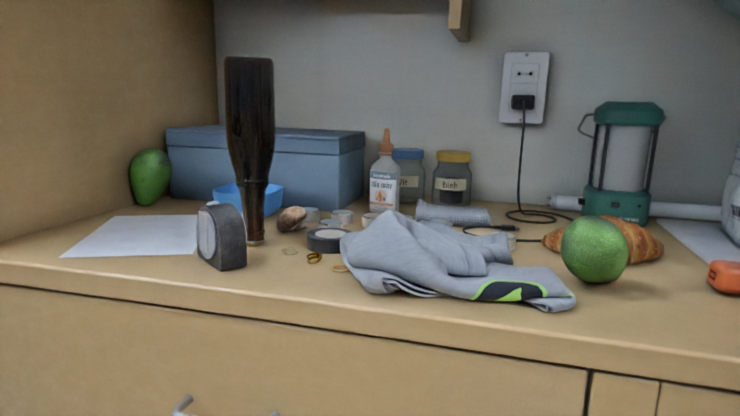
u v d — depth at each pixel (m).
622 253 0.503
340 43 1.009
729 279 0.521
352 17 0.993
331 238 0.637
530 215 0.878
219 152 0.894
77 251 0.619
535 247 0.687
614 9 0.876
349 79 1.020
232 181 0.900
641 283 0.562
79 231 0.708
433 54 0.967
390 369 0.489
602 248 0.495
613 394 0.438
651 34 0.869
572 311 0.481
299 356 0.512
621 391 0.435
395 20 0.973
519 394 0.460
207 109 1.069
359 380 0.500
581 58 0.904
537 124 0.945
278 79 1.059
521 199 0.981
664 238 0.751
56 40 0.706
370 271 0.507
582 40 0.898
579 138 0.932
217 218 0.554
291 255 0.625
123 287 0.547
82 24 0.746
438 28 0.955
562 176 0.953
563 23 0.900
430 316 0.464
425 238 0.562
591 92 0.911
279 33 1.038
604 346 0.427
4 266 0.584
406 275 0.506
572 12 0.893
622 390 0.435
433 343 0.467
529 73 0.916
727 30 0.841
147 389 0.573
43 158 0.701
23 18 0.658
